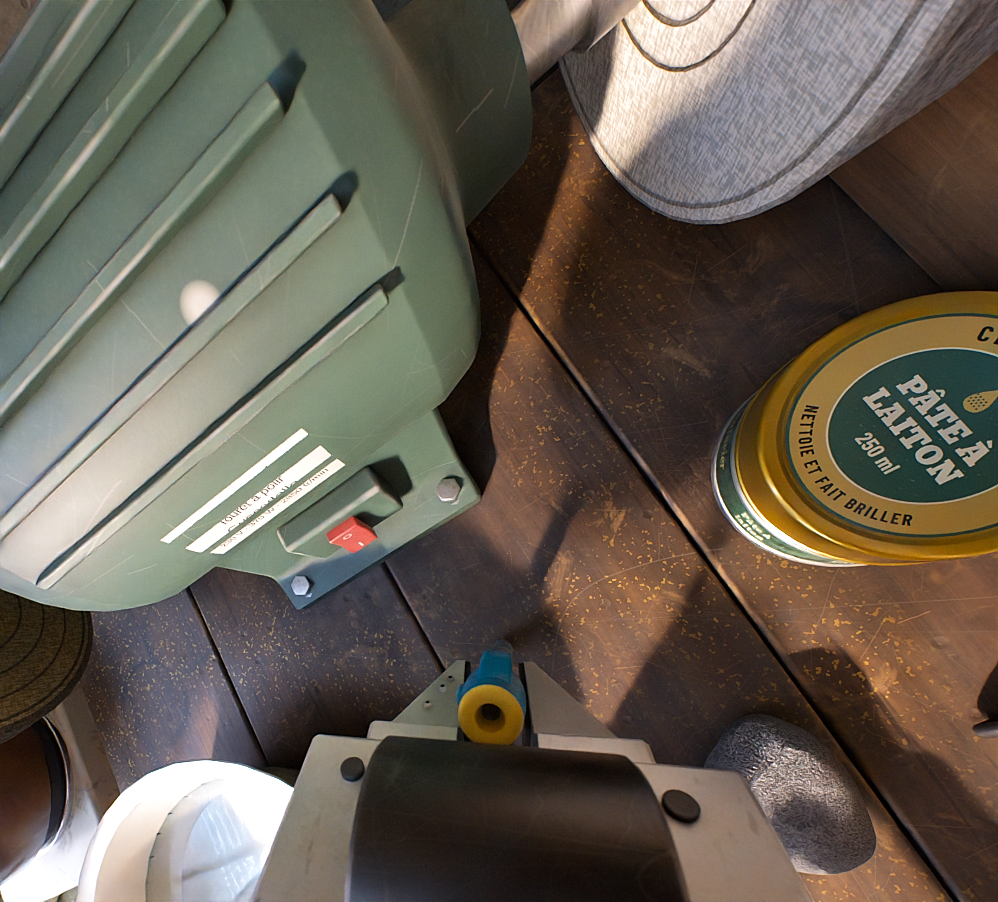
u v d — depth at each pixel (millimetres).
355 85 77
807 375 163
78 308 89
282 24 74
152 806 258
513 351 243
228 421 105
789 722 197
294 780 242
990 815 174
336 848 88
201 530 139
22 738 353
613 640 223
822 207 196
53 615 255
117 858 263
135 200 85
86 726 399
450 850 65
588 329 230
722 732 206
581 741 112
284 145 79
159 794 249
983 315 146
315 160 81
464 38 100
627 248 224
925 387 151
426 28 101
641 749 107
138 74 75
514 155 119
